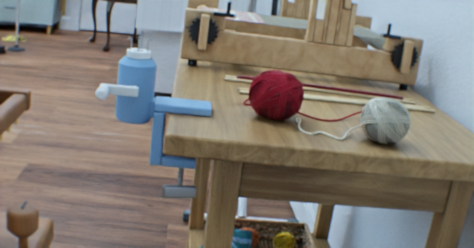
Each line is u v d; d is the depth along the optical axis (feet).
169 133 2.449
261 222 5.253
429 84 3.959
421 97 3.848
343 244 5.595
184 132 2.487
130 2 16.566
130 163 8.754
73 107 11.138
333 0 3.782
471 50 3.365
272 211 7.755
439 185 2.859
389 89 3.958
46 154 8.634
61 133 9.624
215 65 3.970
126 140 9.717
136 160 8.904
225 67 3.946
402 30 4.569
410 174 2.559
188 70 3.707
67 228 6.551
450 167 2.564
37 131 9.559
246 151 2.474
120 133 10.021
